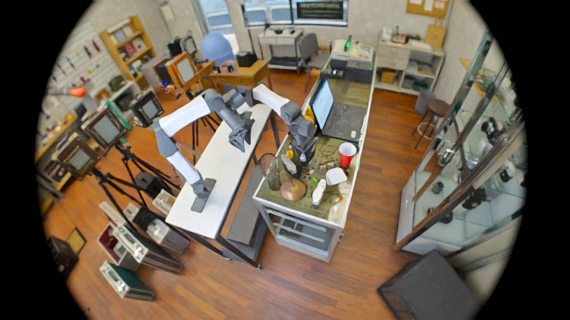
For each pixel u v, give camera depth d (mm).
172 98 3617
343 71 1584
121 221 1490
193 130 2067
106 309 1406
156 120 649
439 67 2162
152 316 1379
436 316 849
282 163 1070
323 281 1456
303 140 915
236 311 1386
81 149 1028
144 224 1545
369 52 1495
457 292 894
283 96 3041
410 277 1021
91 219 2099
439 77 2253
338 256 1560
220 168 1088
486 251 951
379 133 2319
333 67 1596
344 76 1532
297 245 1390
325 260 1472
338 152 1064
